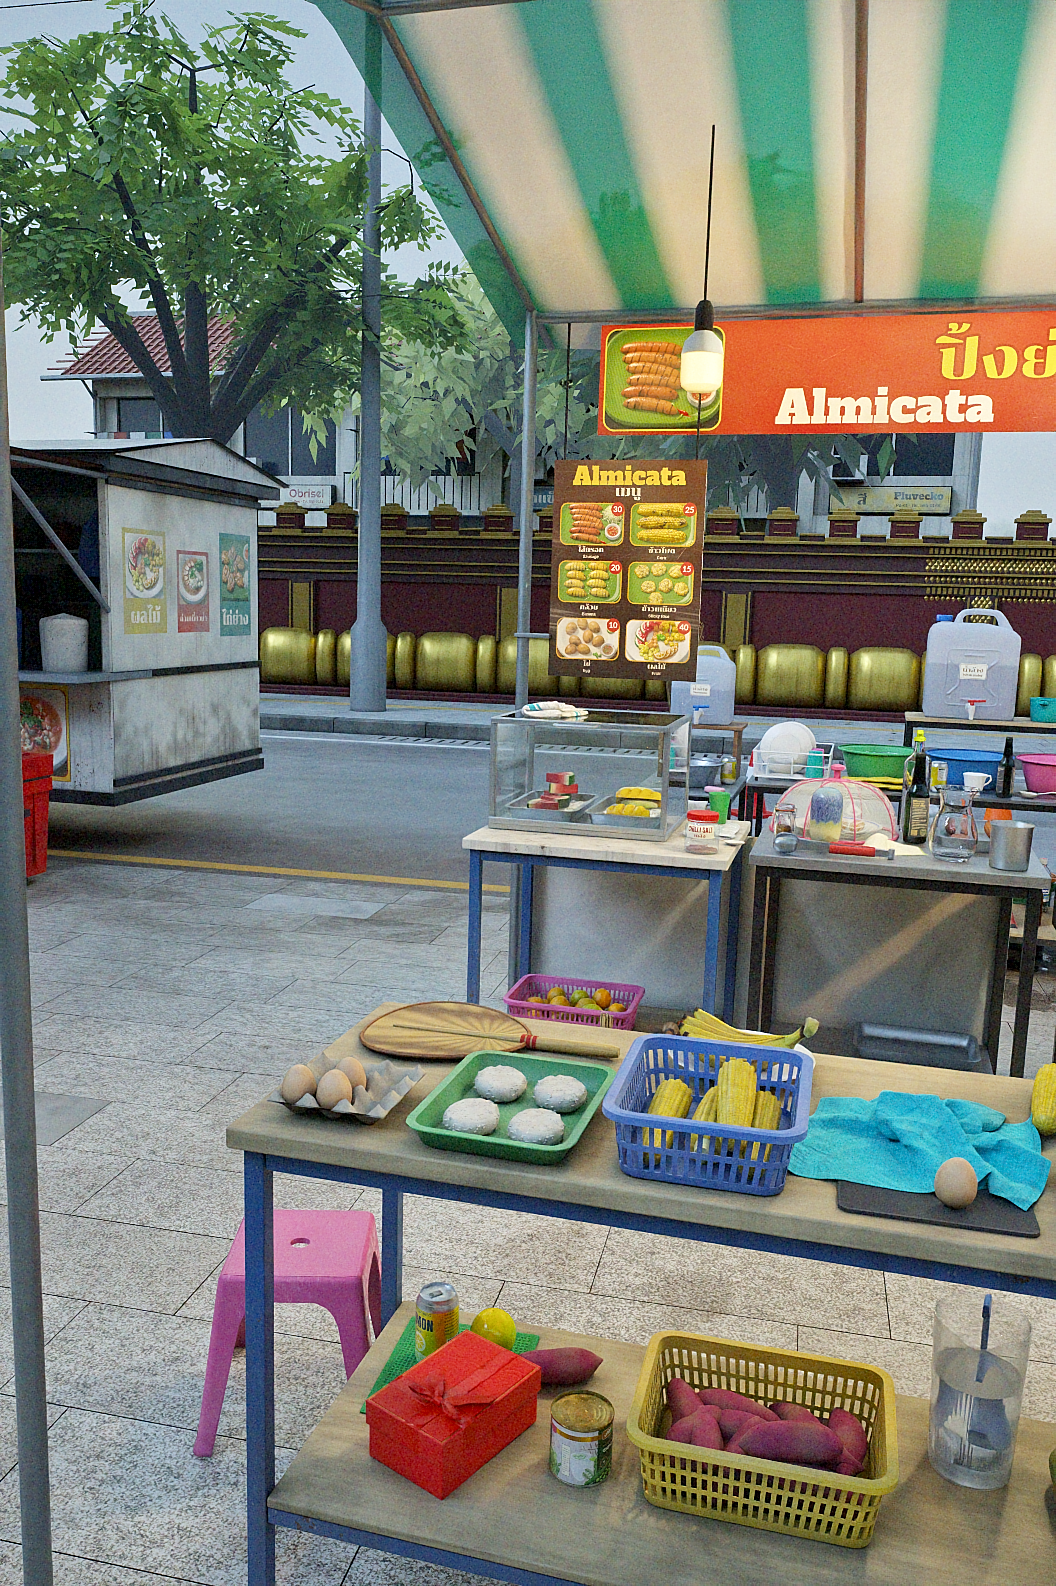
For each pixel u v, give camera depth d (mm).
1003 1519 1606
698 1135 1377
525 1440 1731
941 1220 1327
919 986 3500
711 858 3021
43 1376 1636
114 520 6235
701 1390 1796
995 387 3248
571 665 3652
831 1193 1392
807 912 3555
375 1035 1833
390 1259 2033
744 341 3402
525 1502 1612
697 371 2659
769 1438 1594
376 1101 1558
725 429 3450
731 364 3420
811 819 3067
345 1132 1514
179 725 6961
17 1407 1630
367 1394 1821
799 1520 1588
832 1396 1750
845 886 3515
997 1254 1284
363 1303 2048
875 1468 1631
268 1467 1609
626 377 3502
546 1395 1830
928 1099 1507
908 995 3512
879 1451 1627
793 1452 1586
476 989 3259
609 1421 1650
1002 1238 1302
